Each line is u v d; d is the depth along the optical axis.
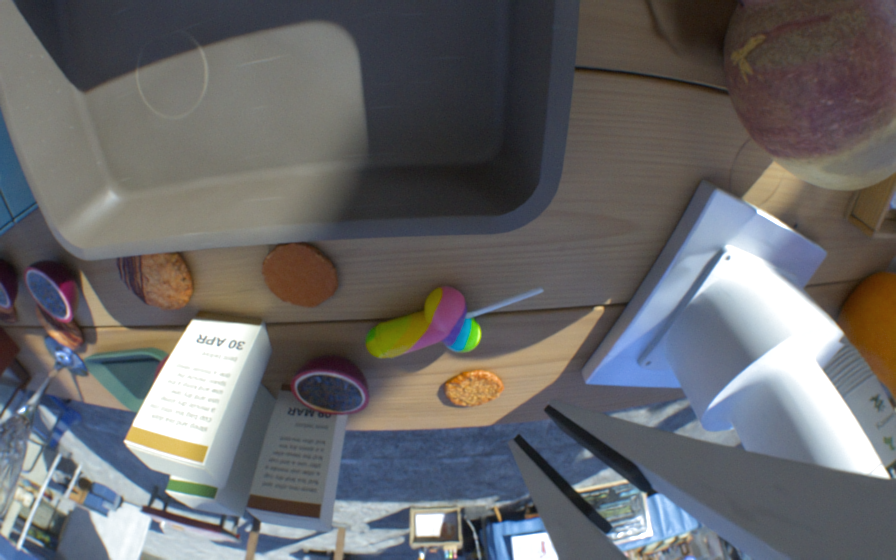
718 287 0.208
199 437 0.171
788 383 0.152
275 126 0.165
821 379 0.140
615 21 0.134
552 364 0.298
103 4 0.104
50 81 0.109
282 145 0.172
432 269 0.231
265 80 0.149
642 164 0.184
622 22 0.134
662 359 0.266
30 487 2.600
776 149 0.109
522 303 0.251
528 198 0.141
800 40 0.068
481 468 2.466
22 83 0.091
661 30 0.134
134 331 0.268
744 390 0.177
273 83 0.151
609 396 0.338
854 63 0.054
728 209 0.181
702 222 0.188
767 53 0.084
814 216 0.198
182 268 0.216
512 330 0.269
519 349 0.283
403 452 2.233
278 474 0.239
